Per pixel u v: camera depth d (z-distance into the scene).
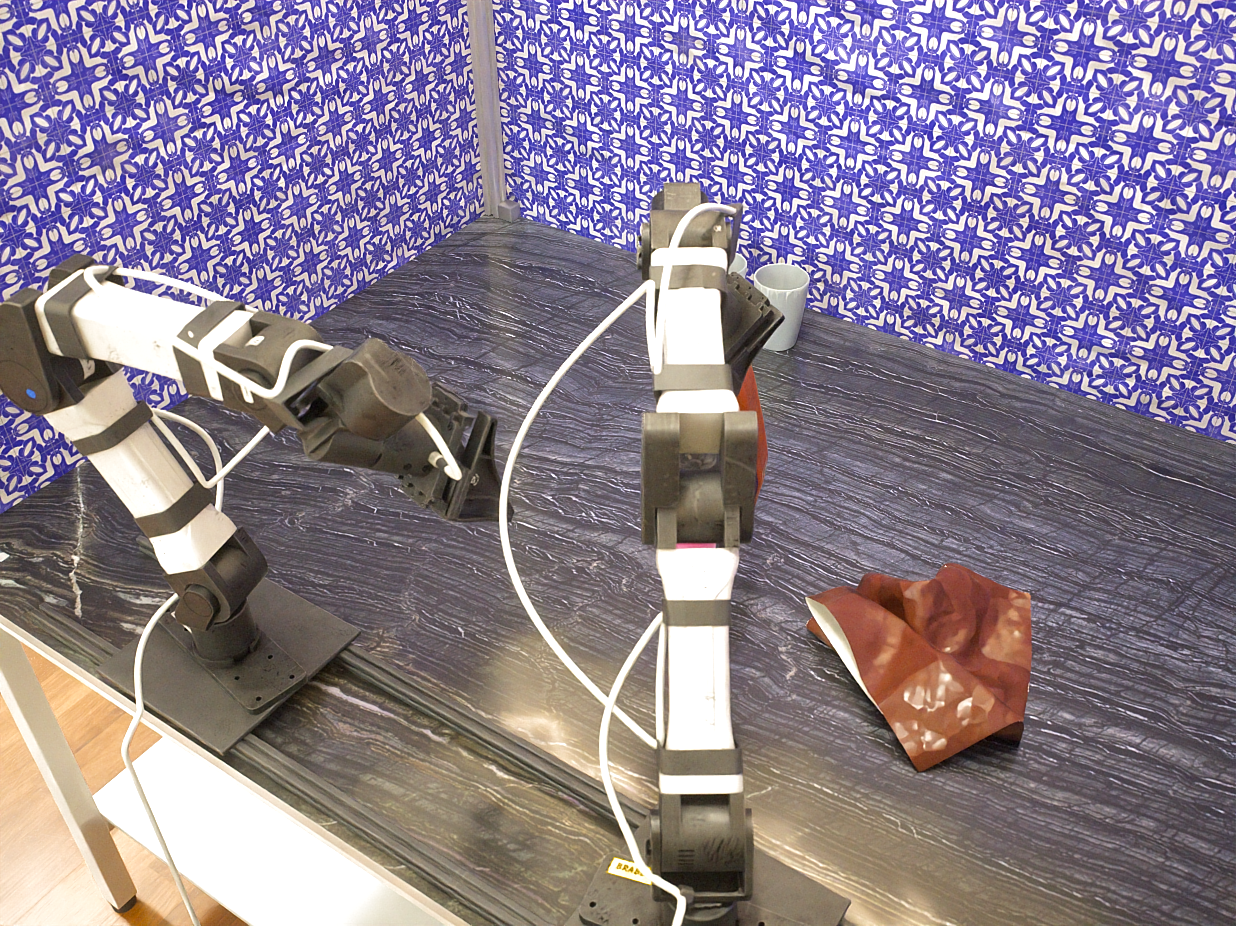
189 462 1.153
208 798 1.785
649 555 1.431
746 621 1.346
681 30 1.732
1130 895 1.079
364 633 1.335
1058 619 1.345
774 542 1.448
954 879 1.093
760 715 1.241
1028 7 1.445
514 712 1.247
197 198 1.584
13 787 2.078
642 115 1.850
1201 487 1.523
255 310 1.046
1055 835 1.128
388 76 1.803
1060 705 1.249
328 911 1.640
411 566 1.419
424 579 1.402
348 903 1.649
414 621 1.349
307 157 1.722
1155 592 1.377
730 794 0.944
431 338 1.806
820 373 1.727
